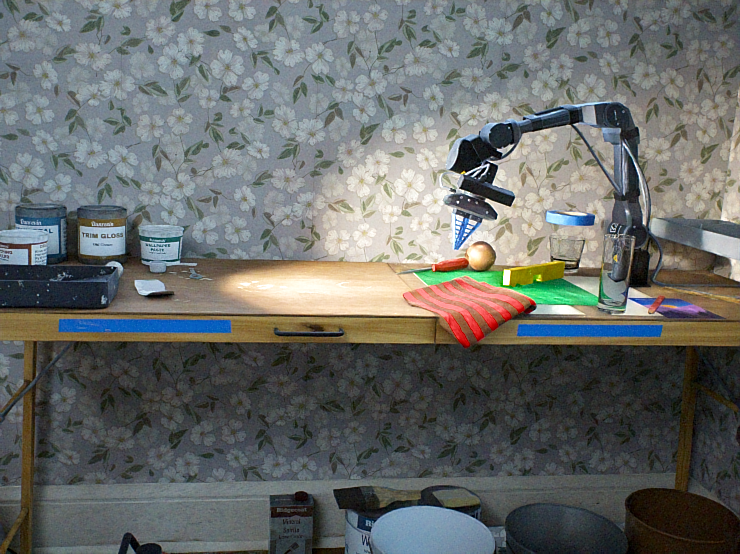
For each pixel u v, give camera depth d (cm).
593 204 211.4
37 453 202.1
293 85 193.5
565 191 209.5
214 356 204.0
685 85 208.7
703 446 223.7
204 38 188.3
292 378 208.3
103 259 179.5
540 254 211.9
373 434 215.0
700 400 225.7
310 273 182.5
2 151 186.5
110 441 204.3
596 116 174.5
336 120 196.8
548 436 223.1
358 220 202.6
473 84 200.2
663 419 227.6
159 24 186.2
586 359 220.1
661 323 155.4
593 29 202.0
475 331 146.5
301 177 198.3
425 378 214.0
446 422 217.5
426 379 214.1
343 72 194.7
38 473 203.1
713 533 189.3
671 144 211.3
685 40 206.2
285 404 209.5
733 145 212.9
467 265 194.2
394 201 203.1
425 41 196.2
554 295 171.4
